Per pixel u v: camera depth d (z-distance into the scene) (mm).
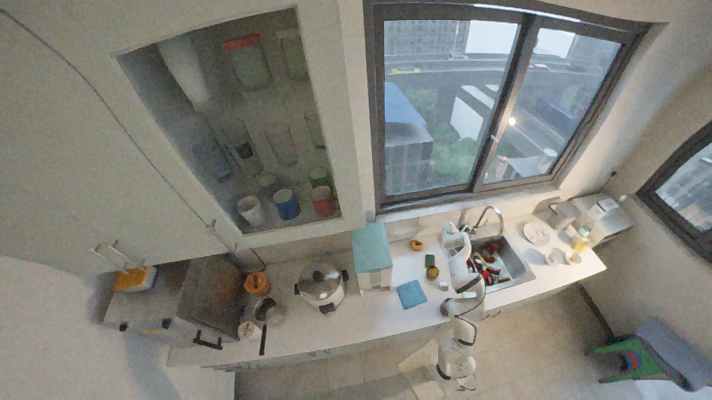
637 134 1160
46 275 565
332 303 1143
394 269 1375
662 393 1308
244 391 1573
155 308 716
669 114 1032
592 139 1128
